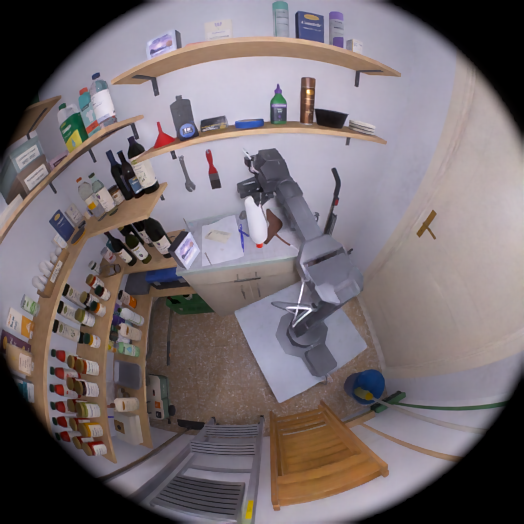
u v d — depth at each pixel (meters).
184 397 0.951
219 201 0.906
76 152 0.237
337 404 0.902
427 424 0.251
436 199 0.558
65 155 0.312
